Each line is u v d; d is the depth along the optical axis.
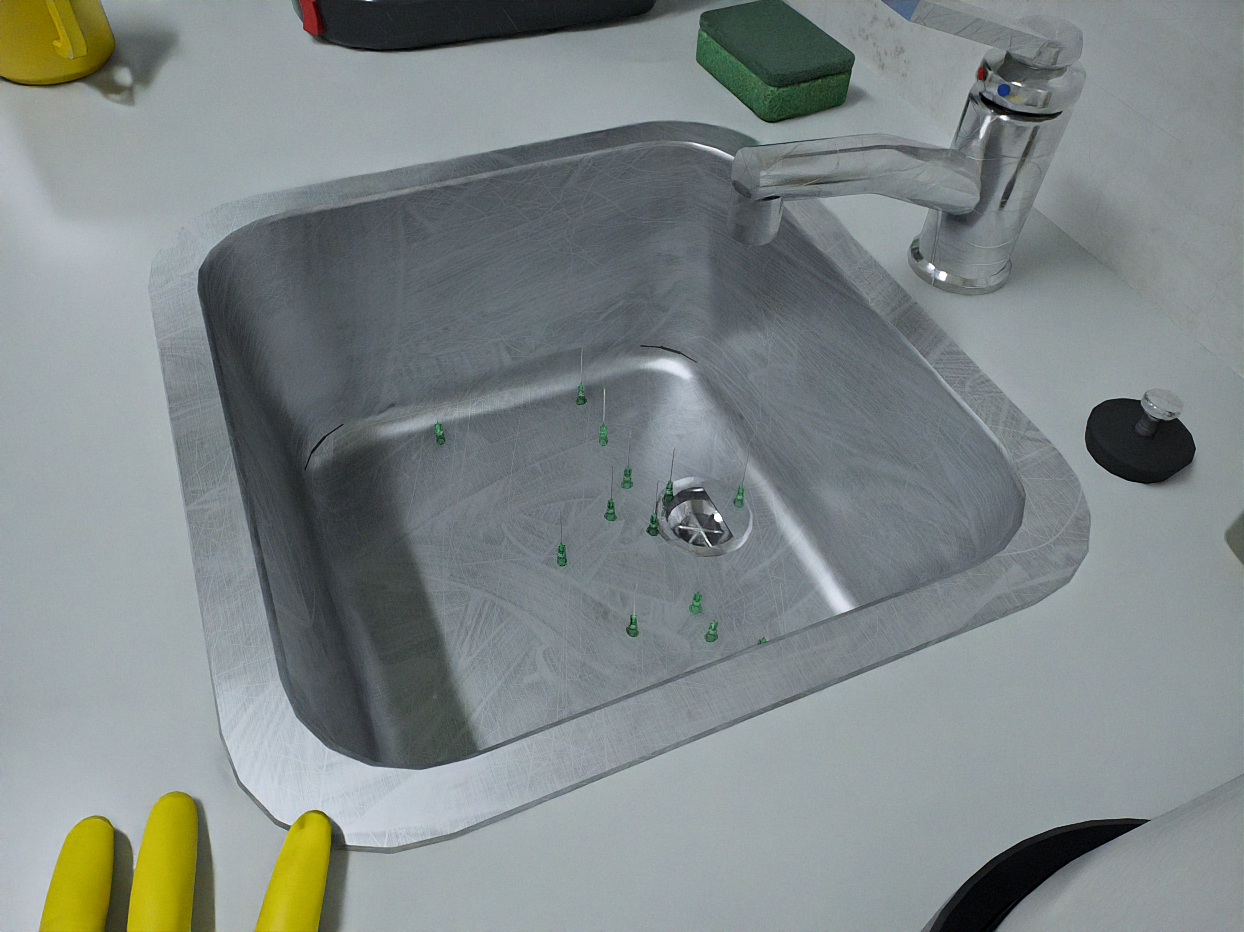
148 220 0.500
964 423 0.430
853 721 0.327
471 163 0.545
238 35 0.639
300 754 0.310
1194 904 0.166
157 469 0.389
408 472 0.597
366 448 0.609
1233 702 0.338
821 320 0.516
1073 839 0.282
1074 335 0.467
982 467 0.425
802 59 0.580
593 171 0.564
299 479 0.566
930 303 0.480
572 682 0.506
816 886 0.291
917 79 0.601
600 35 0.661
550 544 0.565
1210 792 0.193
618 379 0.660
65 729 0.315
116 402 0.413
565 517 0.579
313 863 0.278
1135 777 0.318
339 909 0.281
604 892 0.287
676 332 0.656
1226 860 0.163
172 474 0.388
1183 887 0.172
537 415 0.634
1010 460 0.409
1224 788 0.185
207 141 0.552
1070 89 0.408
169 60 0.613
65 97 0.577
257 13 0.661
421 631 0.522
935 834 0.303
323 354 0.570
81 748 0.311
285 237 0.513
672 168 0.578
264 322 0.527
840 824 0.304
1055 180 0.521
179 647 0.336
